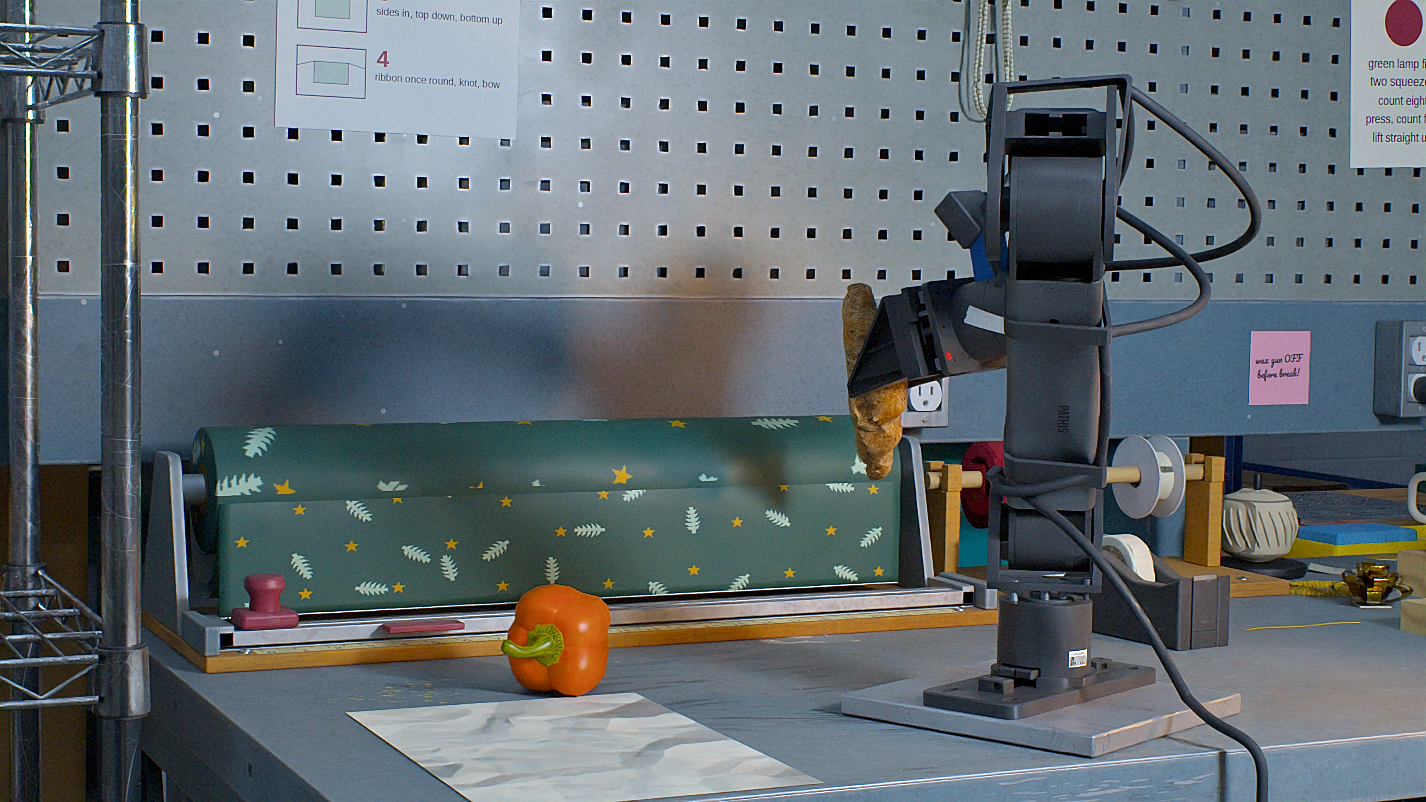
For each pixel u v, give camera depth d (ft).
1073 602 5.216
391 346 6.661
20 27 4.778
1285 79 7.915
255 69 6.447
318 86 6.520
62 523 6.922
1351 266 8.087
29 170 6.113
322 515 6.083
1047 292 4.780
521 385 6.834
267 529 6.023
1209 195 7.817
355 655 5.757
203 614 6.250
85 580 6.967
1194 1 7.738
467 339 6.755
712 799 4.434
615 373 6.956
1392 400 8.067
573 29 6.830
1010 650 5.200
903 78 7.300
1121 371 7.713
